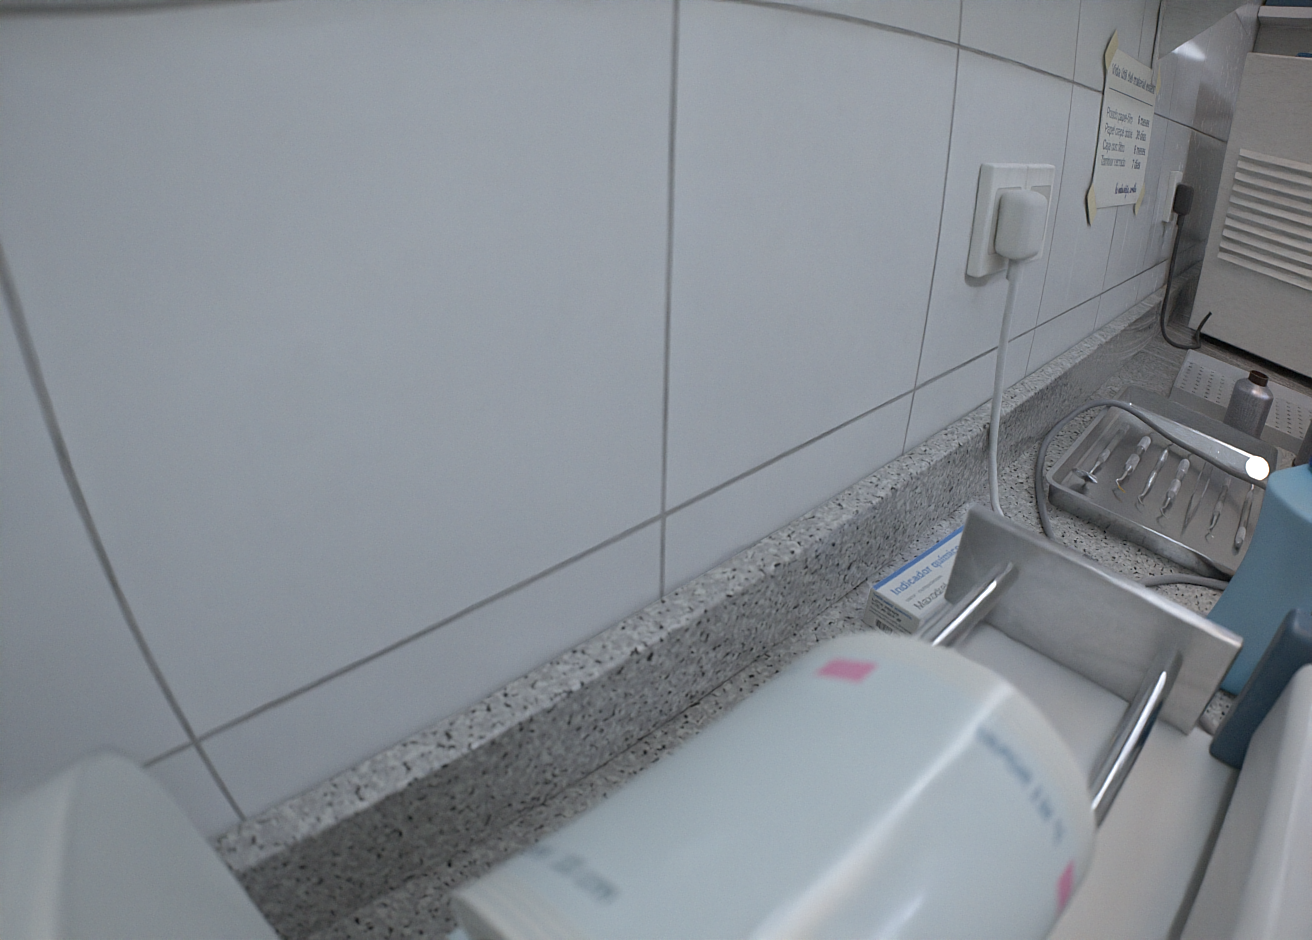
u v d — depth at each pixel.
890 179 0.327
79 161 0.116
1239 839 0.154
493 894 0.106
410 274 0.190
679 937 0.092
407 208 0.181
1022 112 0.399
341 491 0.201
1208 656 0.228
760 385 0.319
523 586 0.268
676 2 0.207
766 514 0.365
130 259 0.133
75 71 0.108
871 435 0.410
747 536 0.361
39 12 0.100
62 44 0.104
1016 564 0.286
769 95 0.252
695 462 0.309
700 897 0.098
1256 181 0.736
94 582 0.152
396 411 0.204
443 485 0.226
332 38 0.145
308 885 0.216
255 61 0.134
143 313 0.141
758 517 0.361
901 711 0.130
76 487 0.142
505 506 0.247
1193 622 0.231
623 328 0.252
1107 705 0.262
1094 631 0.266
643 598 0.322
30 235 0.114
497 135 0.189
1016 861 0.110
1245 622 0.319
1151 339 0.860
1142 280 0.799
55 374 0.129
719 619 0.330
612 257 0.236
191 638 0.180
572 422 0.253
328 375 0.184
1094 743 0.246
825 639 0.389
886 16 0.277
